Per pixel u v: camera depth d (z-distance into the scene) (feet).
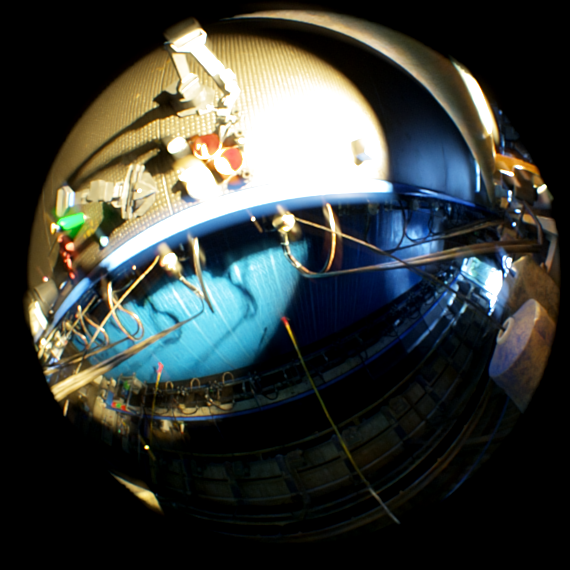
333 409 8.794
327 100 1.386
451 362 4.328
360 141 1.844
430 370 4.594
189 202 1.652
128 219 1.277
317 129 1.689
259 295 6.086
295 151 1.811
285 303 6.694
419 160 2.514
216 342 6.378
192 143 1.237
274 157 1.773
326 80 1.091
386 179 2.516
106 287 1.812
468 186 4.603
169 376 6.306
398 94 1.274
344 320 8.942
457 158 3.041
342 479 1.955
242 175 1.630
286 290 6.378
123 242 1.363
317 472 2.542
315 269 6.414
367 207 3.548
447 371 4.437
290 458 3.036
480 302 6.548
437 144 2.372
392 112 1.640
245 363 7.741
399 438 2.894
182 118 0.922
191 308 5.224
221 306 5.634
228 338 6.497
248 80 0.868
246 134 1.376
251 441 6.854
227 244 4.711
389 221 6.748
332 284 7.156
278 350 8.067
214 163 1.529
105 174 0.648
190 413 4.490
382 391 8.932
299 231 5.472
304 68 0.858
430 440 1.770
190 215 1.639
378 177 2.440
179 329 5.332
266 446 6.306
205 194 1.640
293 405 6.728
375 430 3.720
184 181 1.479
